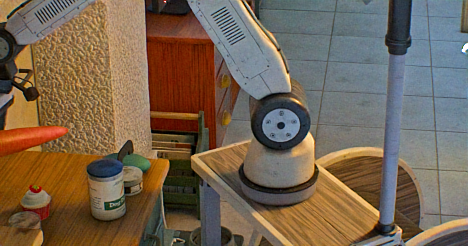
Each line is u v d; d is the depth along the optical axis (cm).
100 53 291.0
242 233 365.8
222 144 424.5
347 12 555.2
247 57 213.5
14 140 223.5
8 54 212.0
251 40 212.1
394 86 199.9
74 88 297.3
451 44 514.8
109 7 287.4
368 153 265.8
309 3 567.3
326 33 528.7
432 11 555.4
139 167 239.7
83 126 303.0
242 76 215.4
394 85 199.8
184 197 369.3
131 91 319.7
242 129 436.1
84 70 294.1
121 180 221.8
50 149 308.4
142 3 328.0
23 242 126.1
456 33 527.6
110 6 288.5
